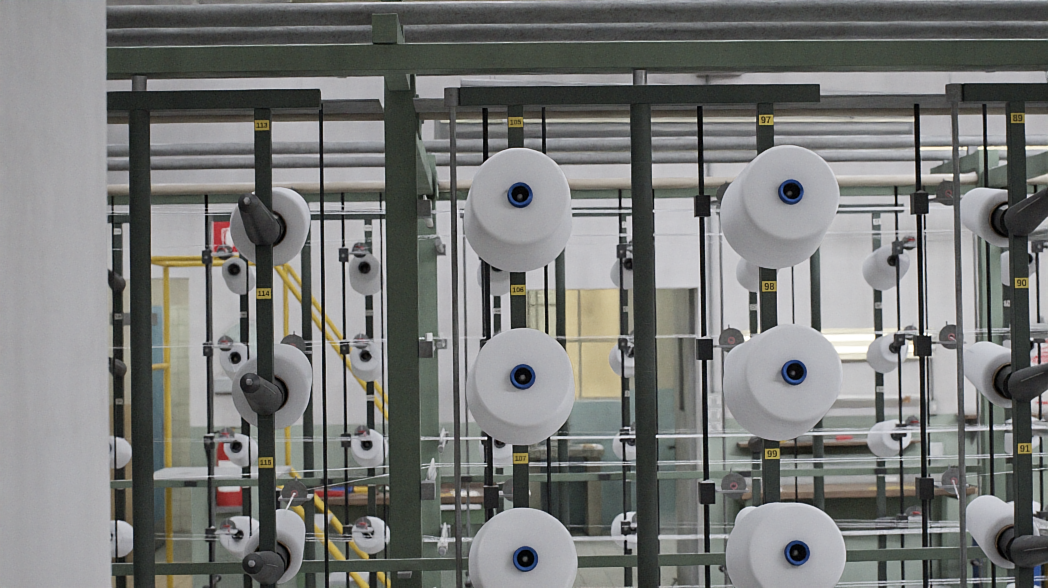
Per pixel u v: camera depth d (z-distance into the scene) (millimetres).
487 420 2482
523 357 2449
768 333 2467
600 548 14095
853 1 2778
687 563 3061
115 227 5203
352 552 10087
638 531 2642
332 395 10104
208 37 2997
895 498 10205
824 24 3034
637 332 2645
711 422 10132
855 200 10238
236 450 4996
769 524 2457
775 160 2471
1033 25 3047
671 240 10195
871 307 10227
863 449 10205
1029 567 2645
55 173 1338
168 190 4706
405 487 3127
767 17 2774
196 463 10068
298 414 2699
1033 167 4329
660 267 10189
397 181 3139
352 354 5026
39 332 1282
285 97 2631
